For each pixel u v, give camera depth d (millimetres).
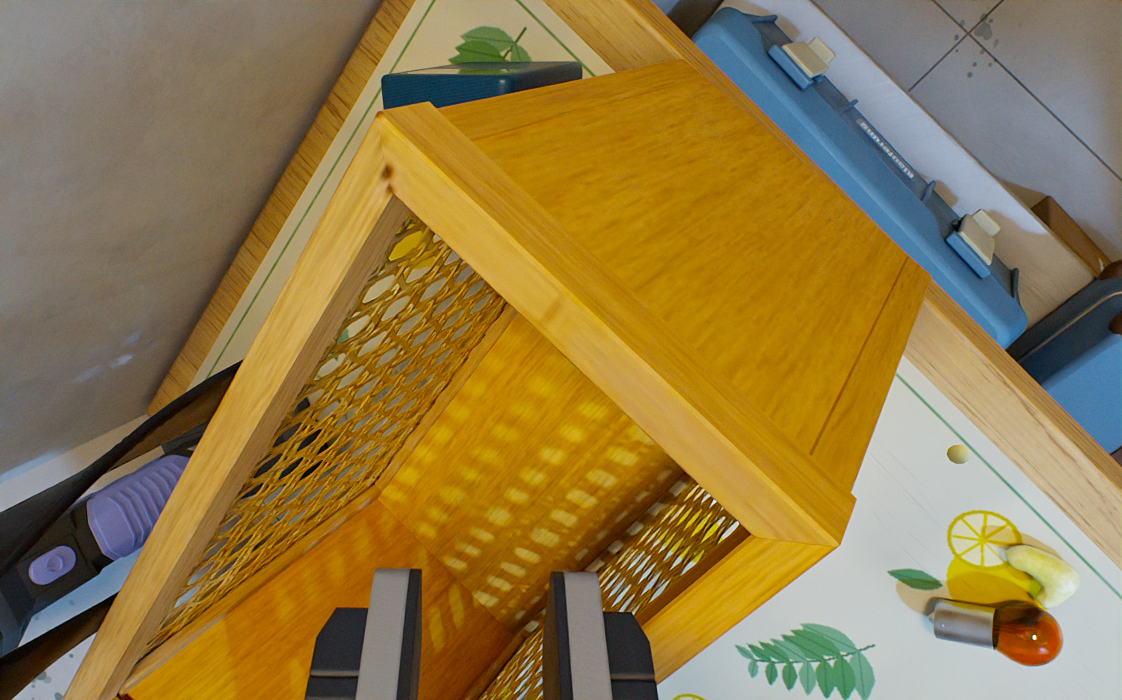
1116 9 965
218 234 467
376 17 402
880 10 1067
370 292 454
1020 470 340
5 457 484
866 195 694
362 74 415
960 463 349
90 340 453
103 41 298
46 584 392
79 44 291
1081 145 1020
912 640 382
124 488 437
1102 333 664
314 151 442
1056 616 352
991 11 1017
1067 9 984
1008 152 1055
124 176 366
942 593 370
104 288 423
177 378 544
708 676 437
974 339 339
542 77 333
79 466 539
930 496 359
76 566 404
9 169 312
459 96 321
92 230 379
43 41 278
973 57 1040
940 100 1069
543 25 367
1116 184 1017
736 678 430
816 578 393
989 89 1043
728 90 355
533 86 328
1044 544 345
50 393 465
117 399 535
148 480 446
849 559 383
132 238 407
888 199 693
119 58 310
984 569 358
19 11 262
